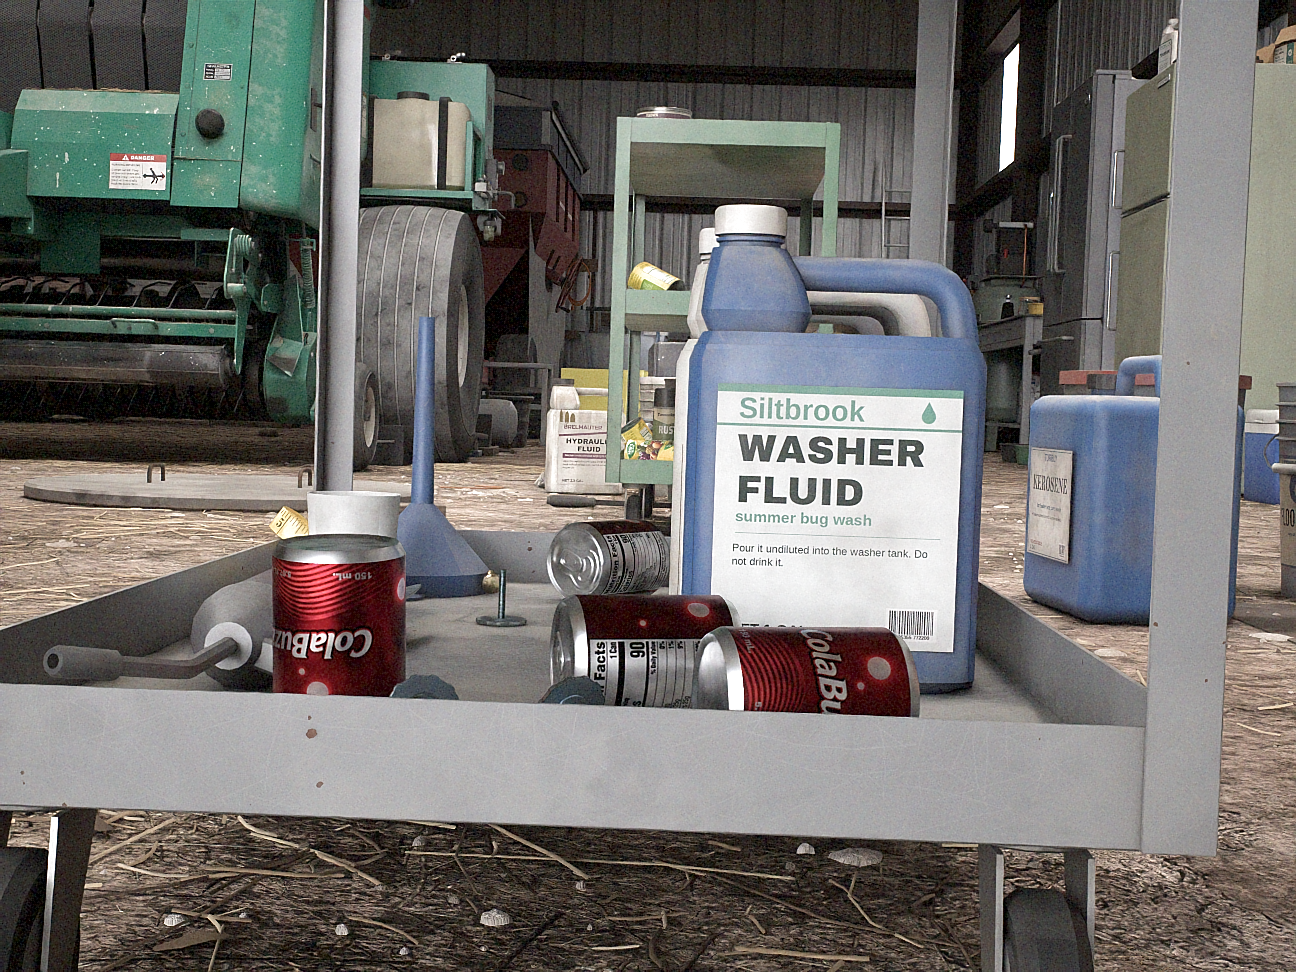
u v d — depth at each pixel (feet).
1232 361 2.316
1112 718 2.869
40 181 20.784
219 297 23.223
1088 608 8.464
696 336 4.004
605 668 2.943
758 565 3.481
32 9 21.719
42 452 24.318
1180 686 2.338
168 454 25.278
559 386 18.312
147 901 3.446
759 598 3.484
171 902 3.444
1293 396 10.000
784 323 3.489
